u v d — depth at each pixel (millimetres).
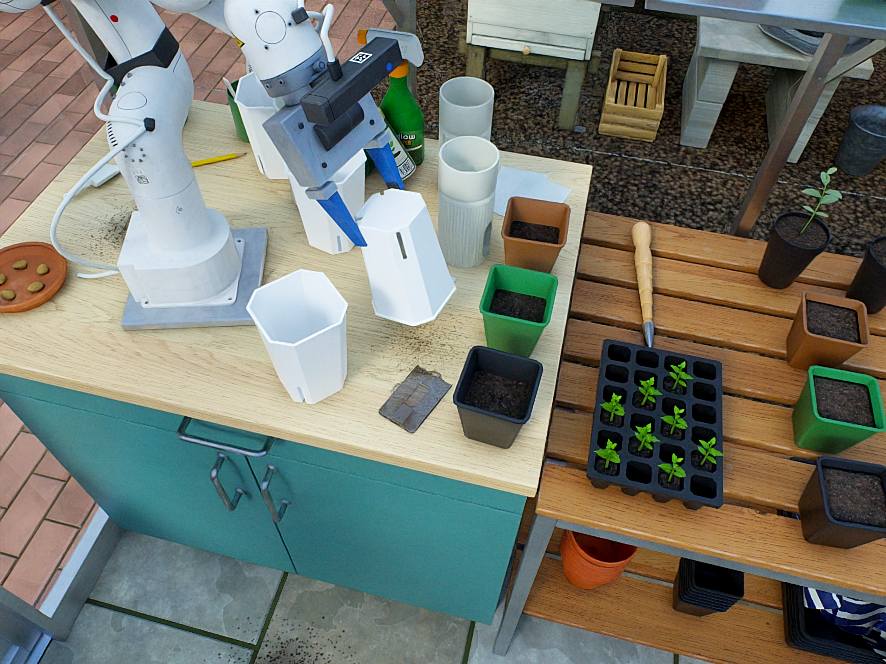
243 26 665
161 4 649
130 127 755
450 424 859
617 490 915
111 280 999
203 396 879
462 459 829
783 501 909
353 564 1331
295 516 1202
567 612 1352
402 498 1027
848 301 1004
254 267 998
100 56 1289
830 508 816
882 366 1047
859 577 849
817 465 838
